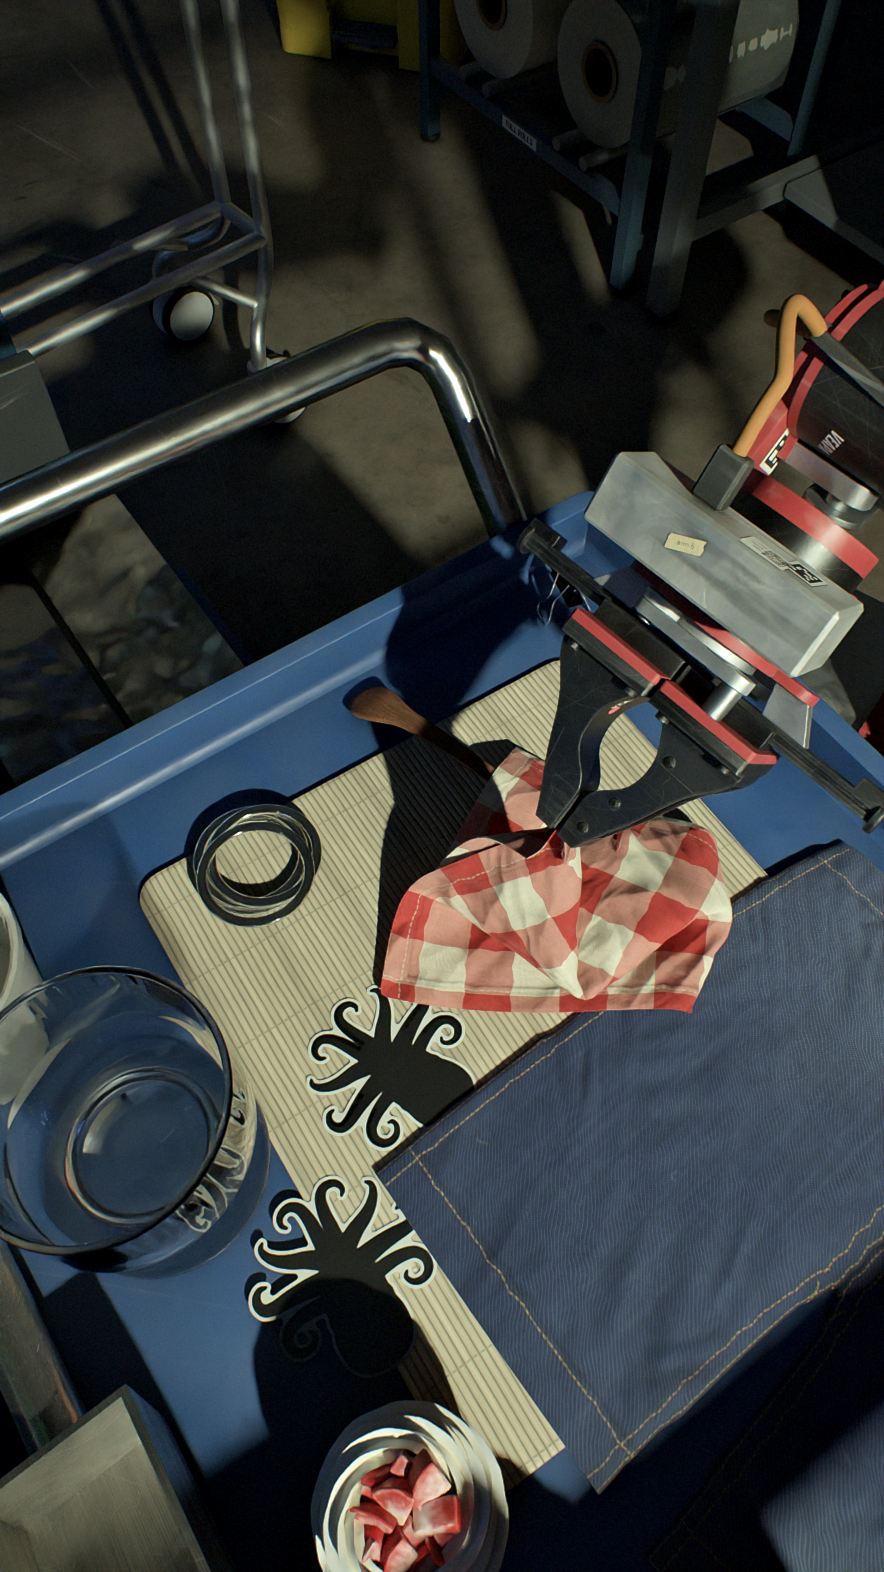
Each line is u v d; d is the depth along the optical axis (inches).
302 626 68.56
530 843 17.47
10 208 91.06
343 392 79.52
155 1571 15.08
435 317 83.80
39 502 20.44
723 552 13.62
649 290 81.93
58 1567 15.32
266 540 72.22
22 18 106.98
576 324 83.35
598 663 16.74
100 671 44.83
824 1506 15.87
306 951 20.24
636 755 22.39
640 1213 17.79
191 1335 17.12
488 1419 16.43
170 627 44.43
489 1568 14.24
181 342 81.55
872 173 80.36
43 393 44.38
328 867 21.11
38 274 86.58
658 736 22.78
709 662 15.57
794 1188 17.98
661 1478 16.15
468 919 20.05
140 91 100.21
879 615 44.89
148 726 21.50
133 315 83.99
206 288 70.39
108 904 20.86
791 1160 18.21
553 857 18.07
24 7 108.08
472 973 19.96
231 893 20.44
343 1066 19.14
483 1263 17.41
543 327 83.18
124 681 44.31
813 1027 19.36
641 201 79.04
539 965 19.27
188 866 21.13
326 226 89.72
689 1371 16.64
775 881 20.81
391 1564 14.03
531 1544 15.74
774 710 15.92
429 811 21.74
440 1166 18.16
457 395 23.53
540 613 24.45
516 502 24.55
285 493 74.39
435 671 23.64
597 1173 18.11
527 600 24.64
